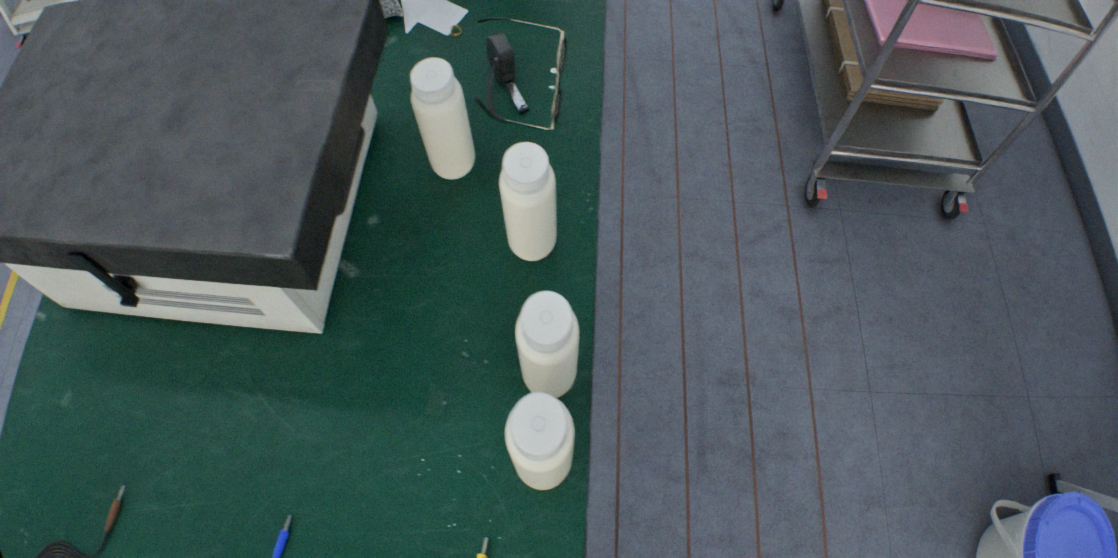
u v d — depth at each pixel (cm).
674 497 141.9
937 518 139.7
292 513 64.3
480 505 65.5
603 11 101.1
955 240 176.3
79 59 63.6
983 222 179.7
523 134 88.7
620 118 193.8
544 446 51.9
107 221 53.4
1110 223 168.4
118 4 67.9
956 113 173.6
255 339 73.3
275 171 56.2
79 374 70.2
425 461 67.4
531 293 77.1
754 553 136.4
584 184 85.0
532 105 91.3
